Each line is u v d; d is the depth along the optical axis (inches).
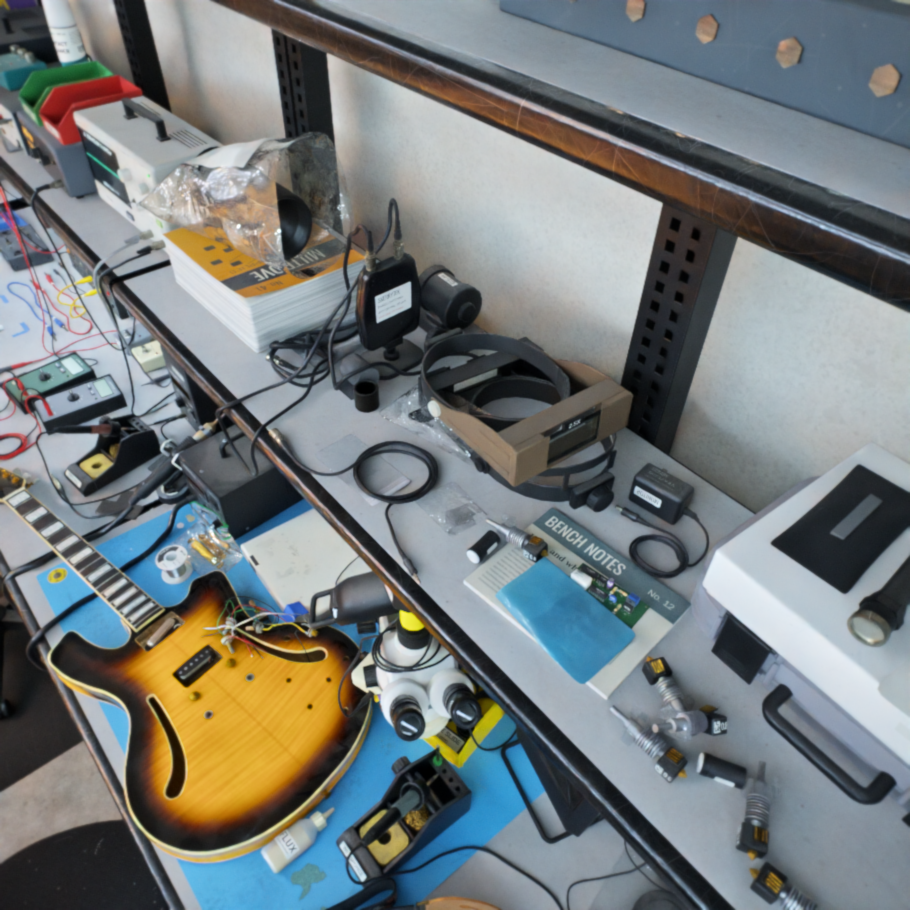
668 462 36.58
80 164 54.12
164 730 44.30
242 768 42.59
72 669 46.86
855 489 25.73
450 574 31.46
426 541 32.73
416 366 41.72
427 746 46.20
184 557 54.10
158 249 48.68
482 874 41.13
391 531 32.77
